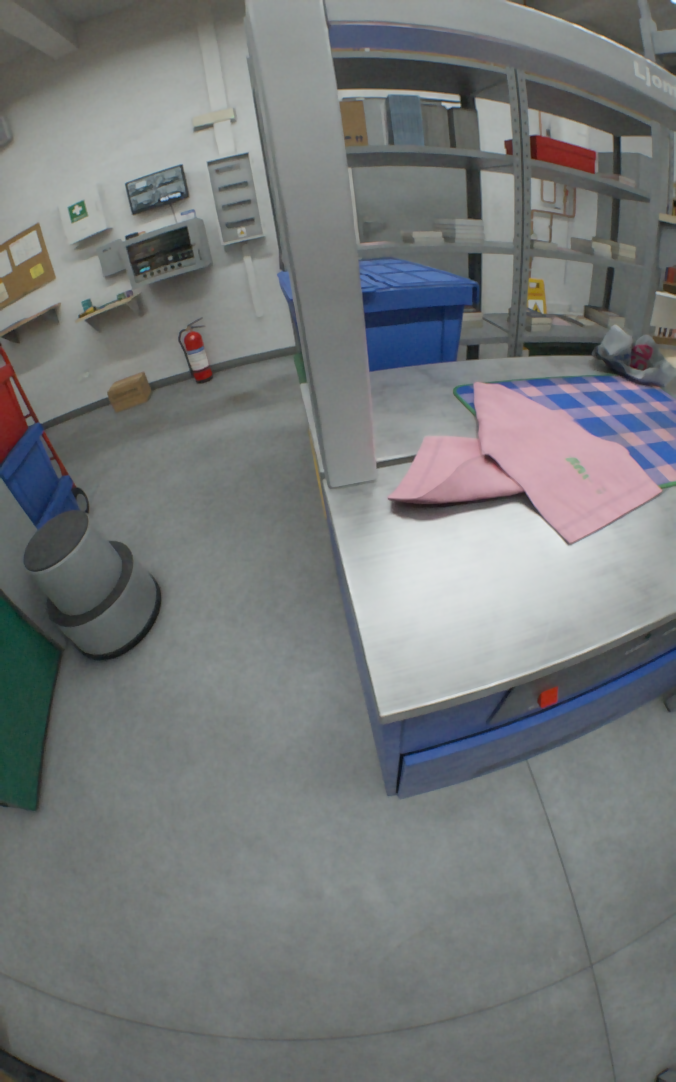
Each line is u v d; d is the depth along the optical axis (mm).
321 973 524
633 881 539
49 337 2395
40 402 2760
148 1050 289
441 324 765
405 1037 370
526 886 618
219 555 1497
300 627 1232
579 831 683
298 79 141
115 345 2640
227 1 732
